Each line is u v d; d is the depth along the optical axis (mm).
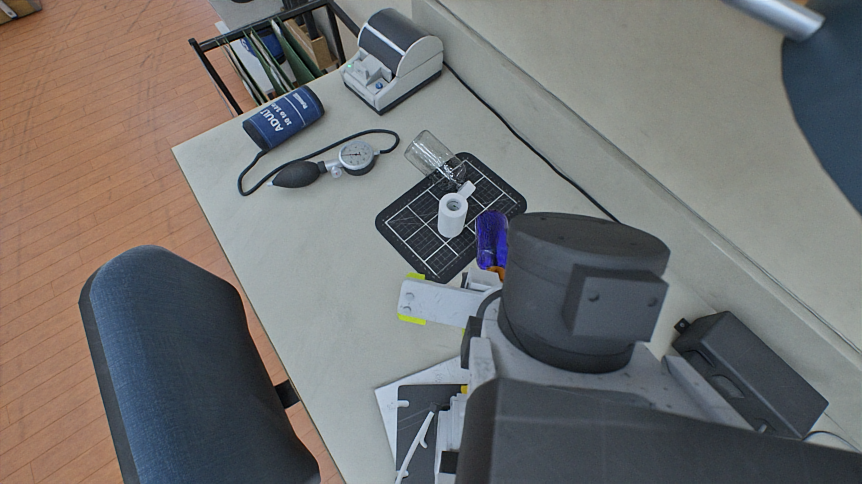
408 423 441
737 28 339
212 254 1353
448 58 738
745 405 443
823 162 67
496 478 73
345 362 491
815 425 460
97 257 1344
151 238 1381
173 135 1609
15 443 1072
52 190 1476
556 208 602
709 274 498
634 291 97
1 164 1533
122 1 2052
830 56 70
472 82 715
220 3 1358
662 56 410
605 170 552
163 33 1925
